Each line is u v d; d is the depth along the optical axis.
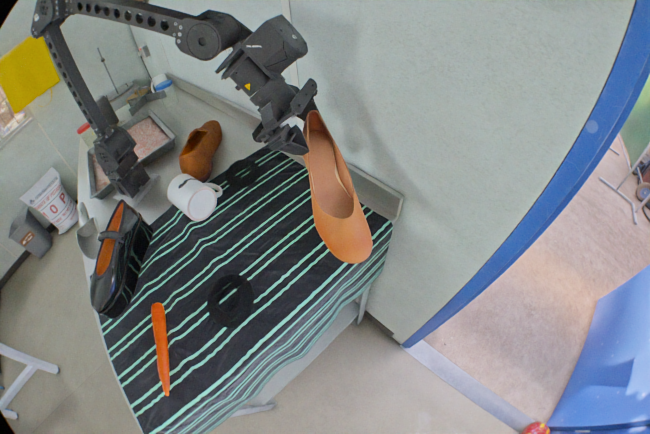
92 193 0.584
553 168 0.239
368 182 0.514
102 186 0.624
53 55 0.252
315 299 0.422
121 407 0.825
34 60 0.776
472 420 0.825
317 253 0.476
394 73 0.328
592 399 0.564
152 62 1.359
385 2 0.257
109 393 0.858
